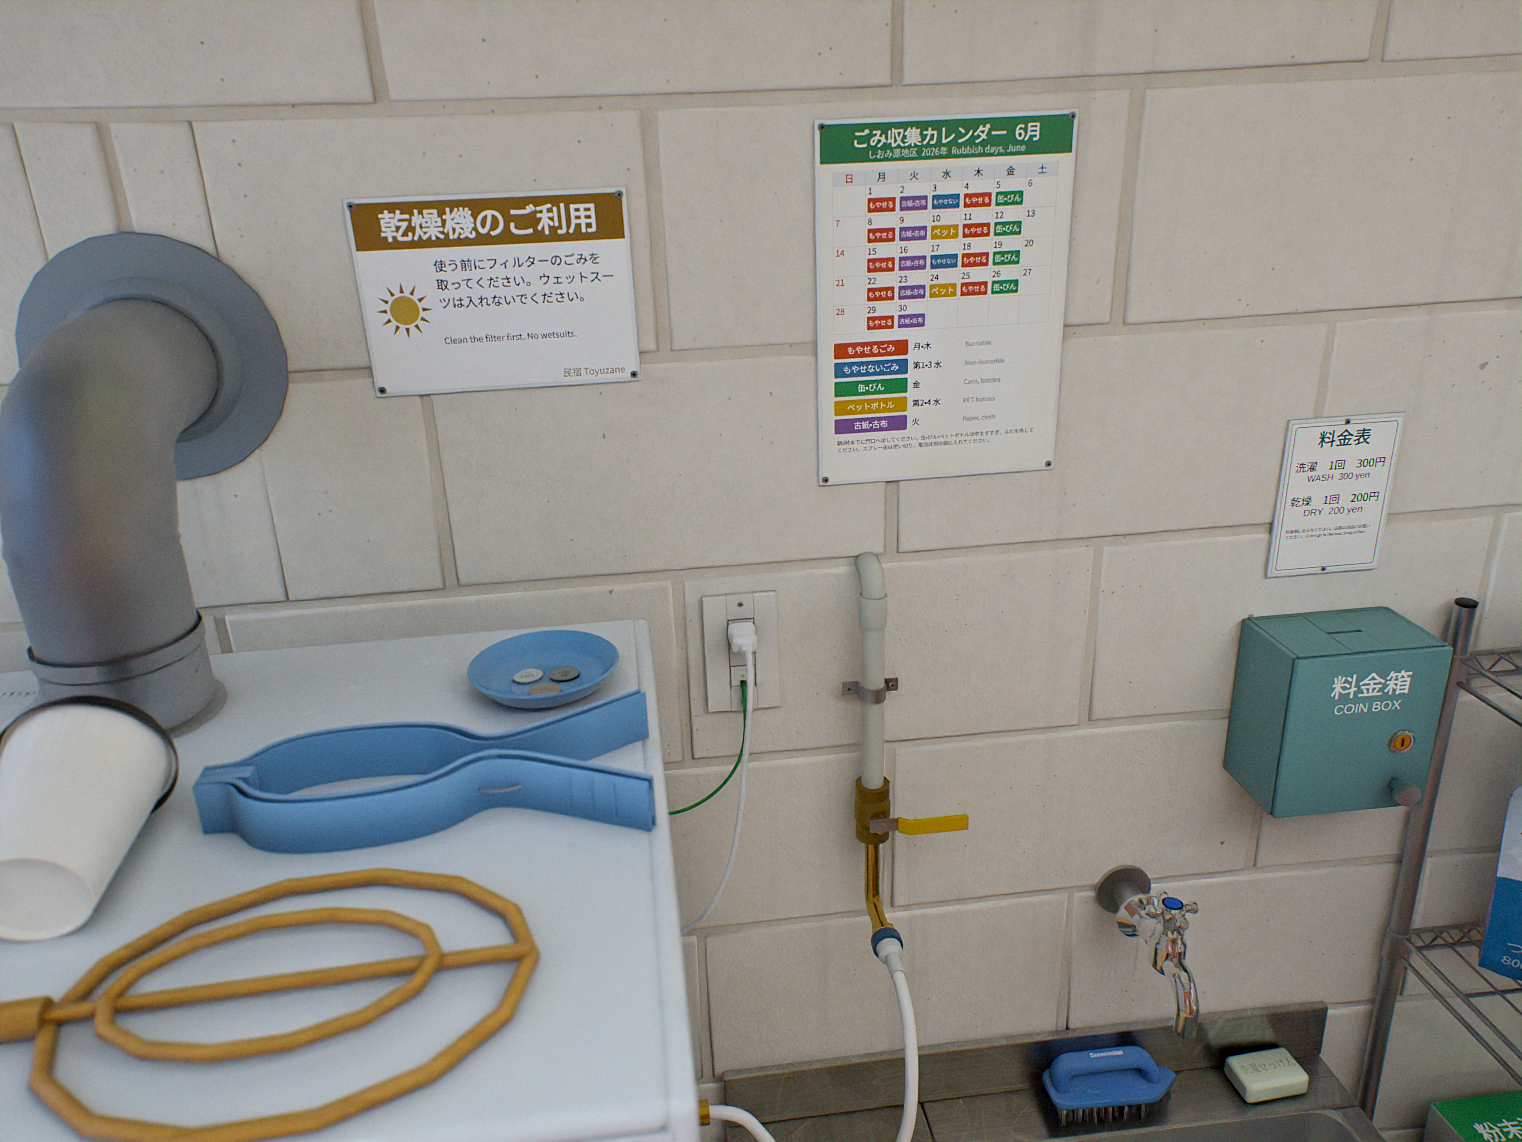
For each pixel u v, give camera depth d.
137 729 0.670
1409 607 1.160
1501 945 1.214
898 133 0.929
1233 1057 1.313
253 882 0.648
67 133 0.859
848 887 1.197
